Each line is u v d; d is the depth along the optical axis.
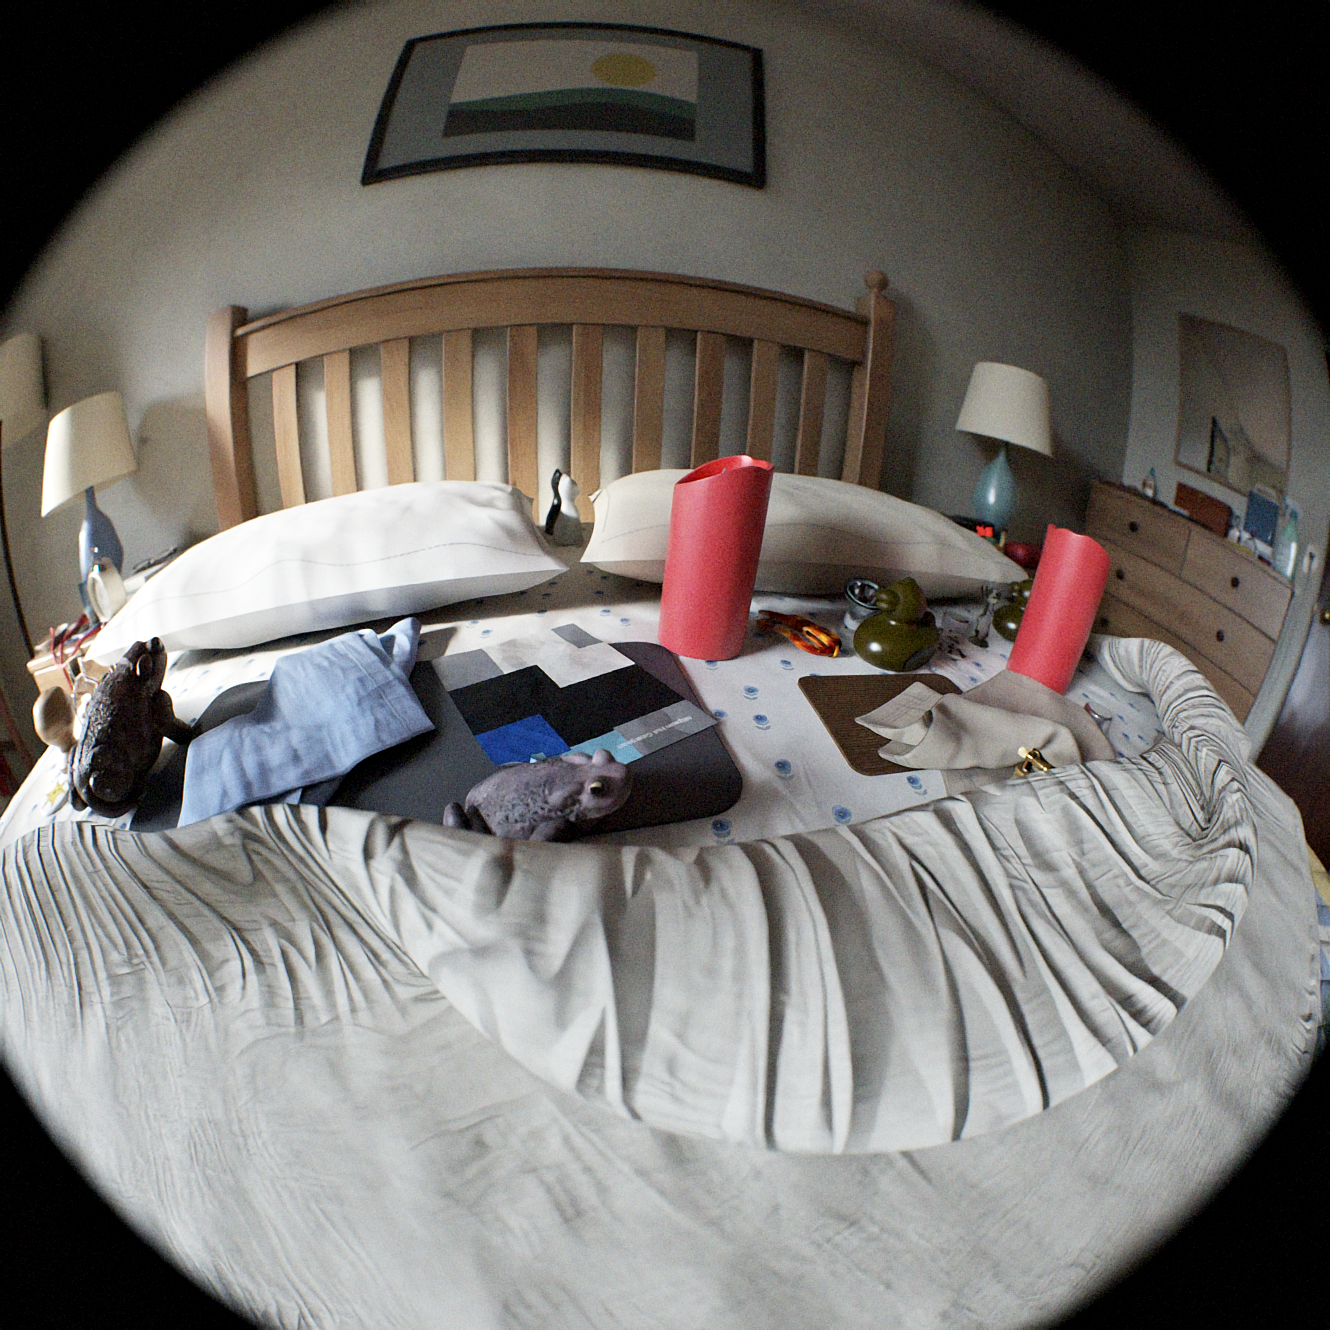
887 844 0.173
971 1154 0.080
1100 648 0.400
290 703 0.300
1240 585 0.622
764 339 0.789
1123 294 0.787
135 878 0.100
